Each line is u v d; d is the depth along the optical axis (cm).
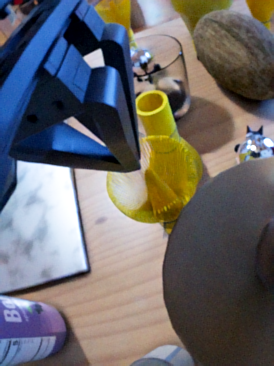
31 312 19.2
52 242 27.6
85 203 30.0
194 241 9.2
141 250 25.1
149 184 16.4
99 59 44.9
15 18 395.9
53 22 6.7
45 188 31.9
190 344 7.4
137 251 25.1
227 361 6.7
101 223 28.0
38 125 8.1
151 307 22.0
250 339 6.8
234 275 8.1
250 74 23.7
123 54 9.7
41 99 7.0
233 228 8.9
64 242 27.1
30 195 32.2
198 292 8.2
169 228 21.6
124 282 24.0
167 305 8.4
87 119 13.0
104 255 26.1
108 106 7.4
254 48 22.1
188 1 29.7
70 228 27.7
